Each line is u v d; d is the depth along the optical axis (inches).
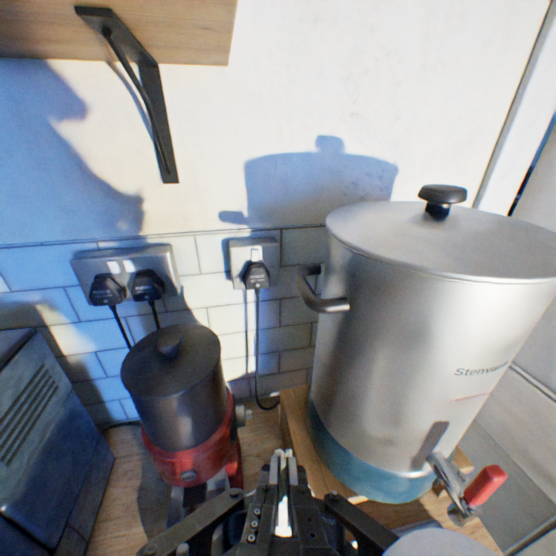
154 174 14.89
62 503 14.91
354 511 5.13
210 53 10.84
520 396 22.11
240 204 16.70
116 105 13.03
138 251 15.83
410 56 14.50
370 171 17.33
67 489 15.42
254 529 4.38
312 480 16.16
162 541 4.34
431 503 19.10
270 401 26.41
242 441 22.98
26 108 12.43
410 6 13.40
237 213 16.96
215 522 4.87
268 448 22.47
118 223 15.81
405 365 9.79
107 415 23.46
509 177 18.84
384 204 12.32
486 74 15.75
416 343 9.16
